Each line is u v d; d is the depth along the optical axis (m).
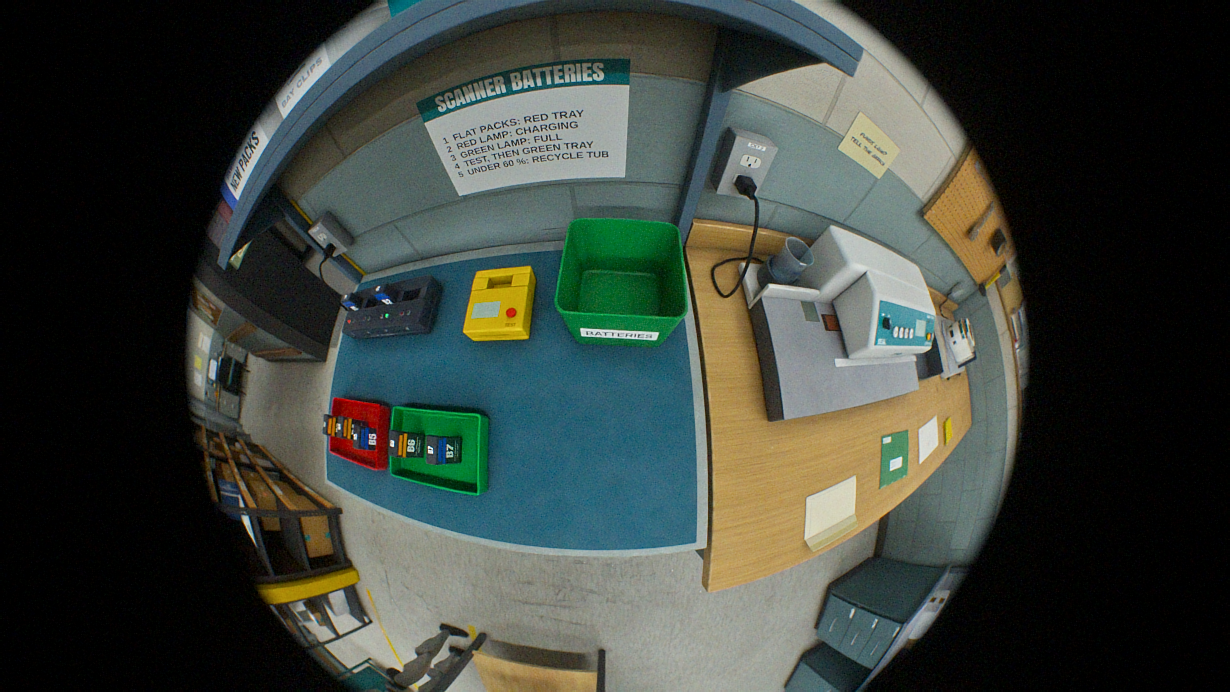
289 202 0.182
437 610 0.835
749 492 0.365
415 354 0.442
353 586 0.749
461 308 0.472
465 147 0.284
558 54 0.167
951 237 0.193
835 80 0.107
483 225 0.461
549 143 0.306
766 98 0.195
